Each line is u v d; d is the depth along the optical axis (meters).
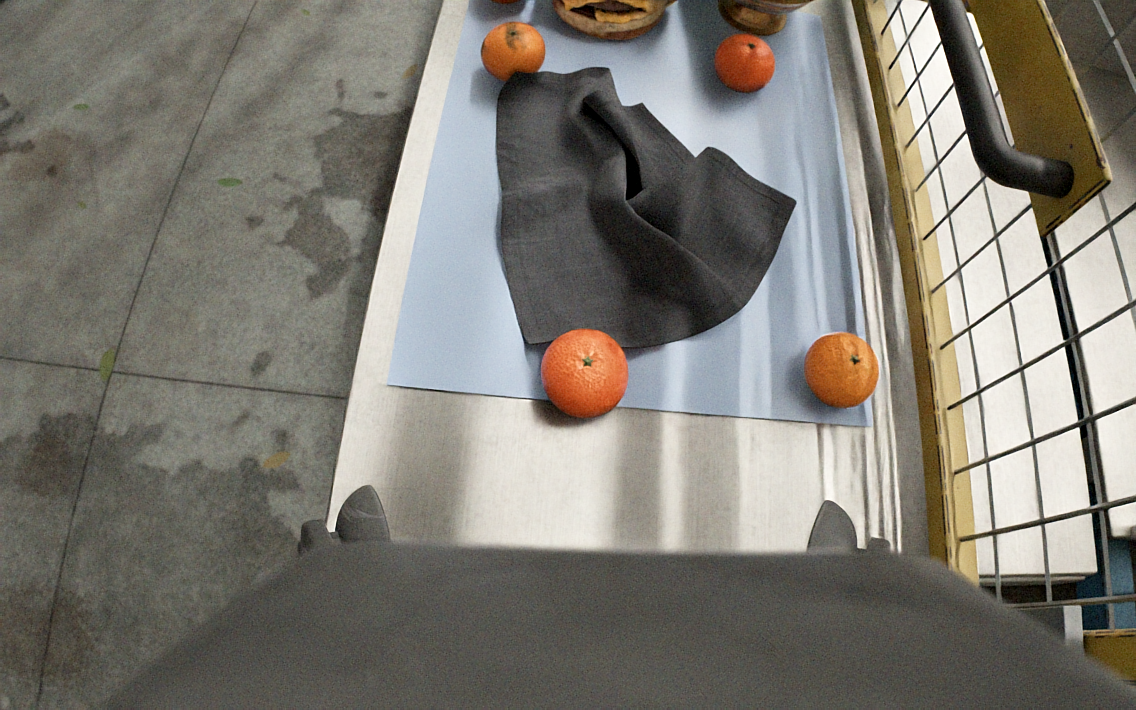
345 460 0.430
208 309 1.225
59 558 1.024
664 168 0.527
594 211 0.507
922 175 0.507
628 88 0.565
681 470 0.447
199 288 1.240
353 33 1.515
